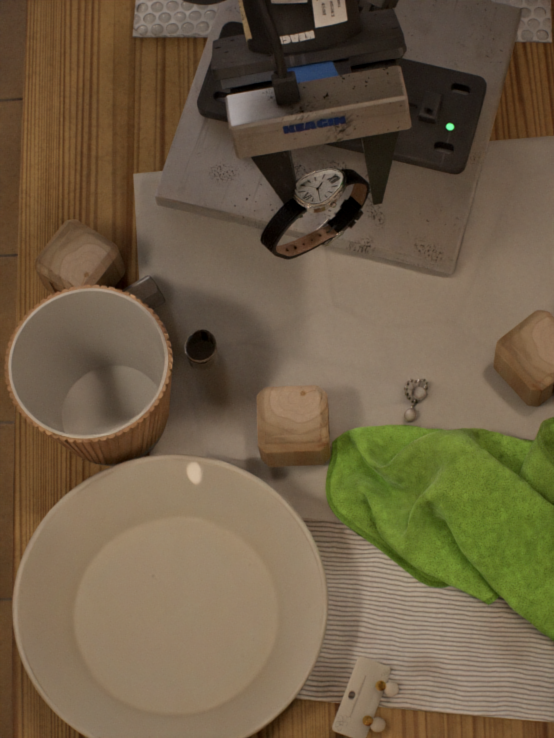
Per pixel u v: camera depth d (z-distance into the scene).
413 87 1.289
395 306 1.268
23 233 1.303
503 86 1.317
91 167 1.316
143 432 1.174
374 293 1.272
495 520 1.180
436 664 1.185
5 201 2.135
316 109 0.935
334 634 1.196
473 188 1.273
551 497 1.198
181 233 1.295
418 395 1.233
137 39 1.347
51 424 1.214
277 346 1.264
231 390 1.256
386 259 1.279
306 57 0.975
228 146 1.293
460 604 1.197
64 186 1.313
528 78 1.318
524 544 1.190
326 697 1.183
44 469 1.246
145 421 1.146
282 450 1.197
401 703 1.179
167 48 1.343
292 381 1.255
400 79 0.939
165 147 1.317
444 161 1.269
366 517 1.218
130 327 1.201
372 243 1.264
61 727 1.189
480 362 1.251
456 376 1.249
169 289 1.282
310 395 1.204
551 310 1.260
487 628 1.191
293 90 0.932
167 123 1.323
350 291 1.273
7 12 2.217
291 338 1.265
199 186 1.285
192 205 1.281
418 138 1.276
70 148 1.322
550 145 1.299
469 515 1.175
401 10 1.320
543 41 1.324
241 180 1.284
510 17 1.314
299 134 0.945
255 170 1.286
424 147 1.273
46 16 1.359
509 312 1.261
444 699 1.178
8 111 2.173
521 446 1.216
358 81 0.942
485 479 1.180
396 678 1.184
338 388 1.252
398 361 1.255
